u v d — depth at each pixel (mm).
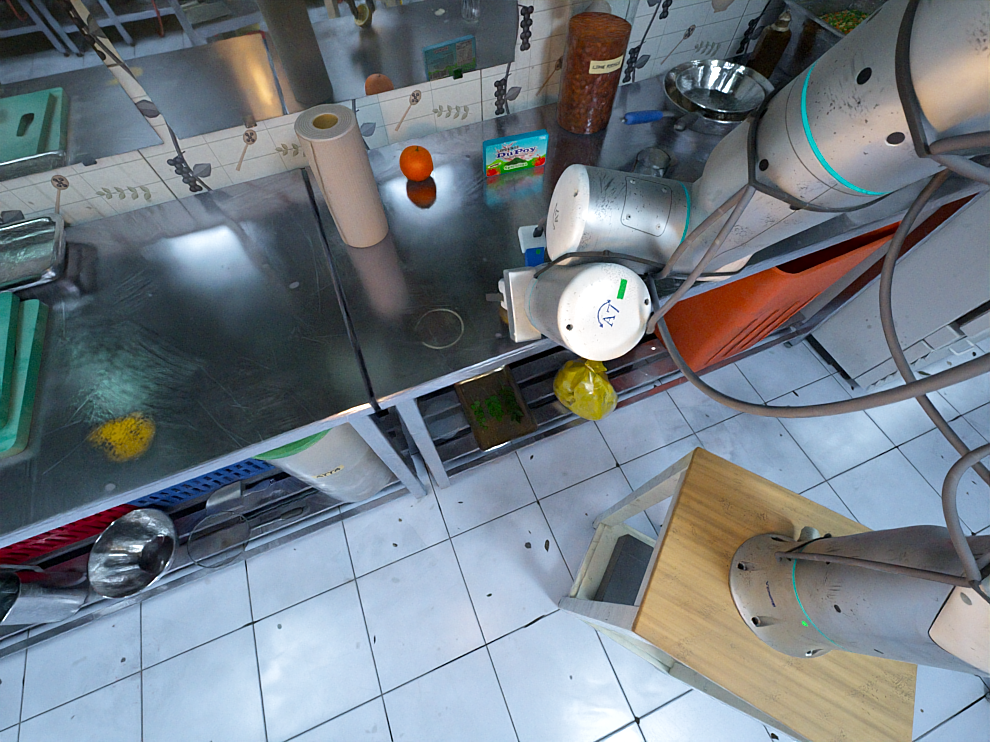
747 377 1686
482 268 836
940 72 204
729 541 638
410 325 774
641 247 414
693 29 1102
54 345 762
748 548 620
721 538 640
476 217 904
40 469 655
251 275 835
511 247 862
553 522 1435
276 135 931
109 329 777
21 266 848
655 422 1601
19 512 625
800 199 296
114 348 758
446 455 1406
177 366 739
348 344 756
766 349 1616
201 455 663
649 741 1163
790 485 1484
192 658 1264
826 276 1120
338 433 1134
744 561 608
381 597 1335
